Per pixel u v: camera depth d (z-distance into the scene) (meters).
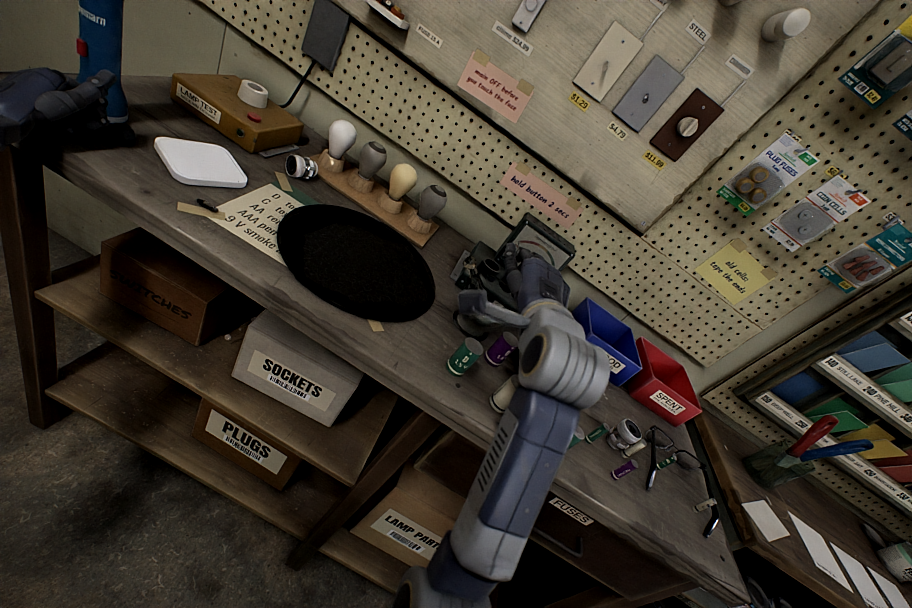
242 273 0.528
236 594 0.971
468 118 0.857
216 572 0.978
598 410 0.778
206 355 0.814
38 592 0.812
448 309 0.736
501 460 0.352
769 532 0.806
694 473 0.811
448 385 0.594
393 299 0.663
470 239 1.016
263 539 1.077
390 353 0.574
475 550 0.346
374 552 1.043
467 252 0.943
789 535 0.848
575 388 0.347
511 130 0.833
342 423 0.880
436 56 0.795
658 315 0.984
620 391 0.885
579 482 0.602
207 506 1.060
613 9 0.695
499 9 0.732
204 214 0.560
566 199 0.895
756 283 0.890
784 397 0.990
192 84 0.696
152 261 0.737
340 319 0.566
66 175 0.513
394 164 0.963
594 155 0.820
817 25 0.649
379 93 0.873
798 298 0.886
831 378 0.912
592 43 0.726
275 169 0.744
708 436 0.995
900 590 0.958
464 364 0.599
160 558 0.942
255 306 0.970
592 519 0.634
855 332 0.866
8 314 1.119
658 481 0.720
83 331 1.191
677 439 0.875
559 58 0.749
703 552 0.648
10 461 0.920
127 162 0.549
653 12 0.685
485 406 0.606
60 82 0.473
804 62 0.674
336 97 0.898
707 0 0.662
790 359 0.950
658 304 0.969
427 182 0.967
